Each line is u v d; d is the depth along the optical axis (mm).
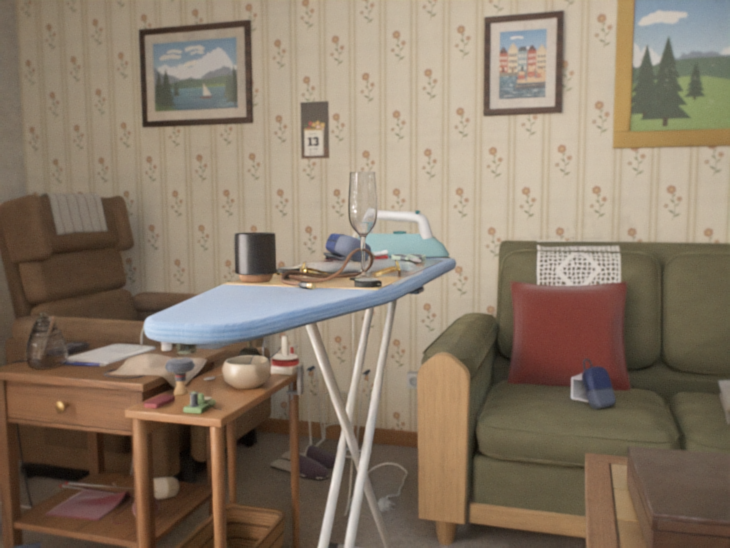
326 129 2929
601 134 2612
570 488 1954
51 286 2615
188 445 2502
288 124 2980
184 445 2474
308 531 2203
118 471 2392
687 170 2538
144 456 1661
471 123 2751
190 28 3051
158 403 1652
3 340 3315
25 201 2522
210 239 3148
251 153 3045
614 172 2612
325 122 2927
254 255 1326
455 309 2846
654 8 2506
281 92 2975
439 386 2008
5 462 1893
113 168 3262
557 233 2696
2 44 3263
